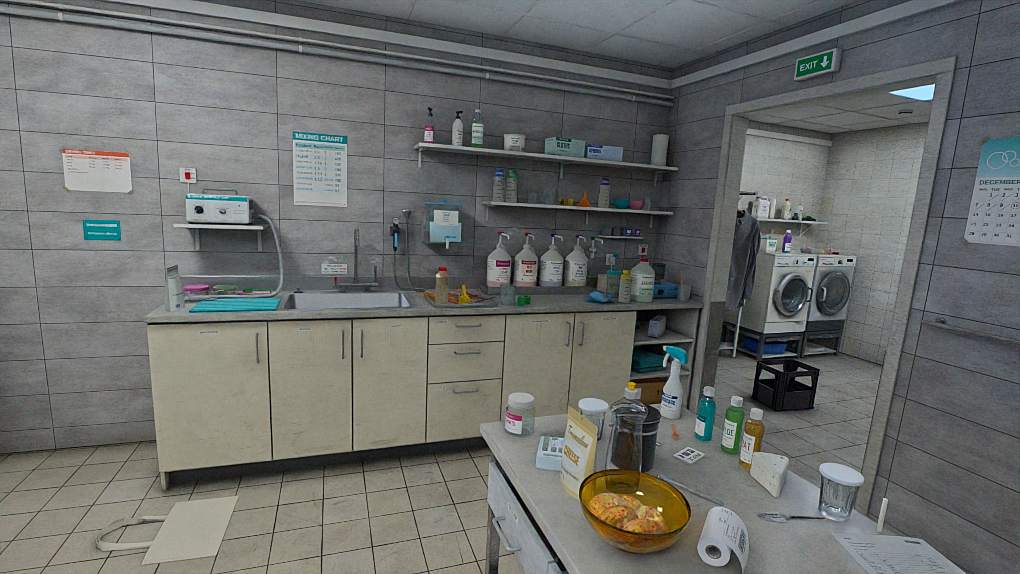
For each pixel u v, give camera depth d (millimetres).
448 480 2590
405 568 1946
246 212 2568
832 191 5668
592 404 1434
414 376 2663
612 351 3086
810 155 5617
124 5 2403
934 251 1997
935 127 1976
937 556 990
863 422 3627
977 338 1859
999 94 1782
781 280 4934
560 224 3460
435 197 3121
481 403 2833
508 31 2972
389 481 2549
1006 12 1755
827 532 1056
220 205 2519
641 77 3437
